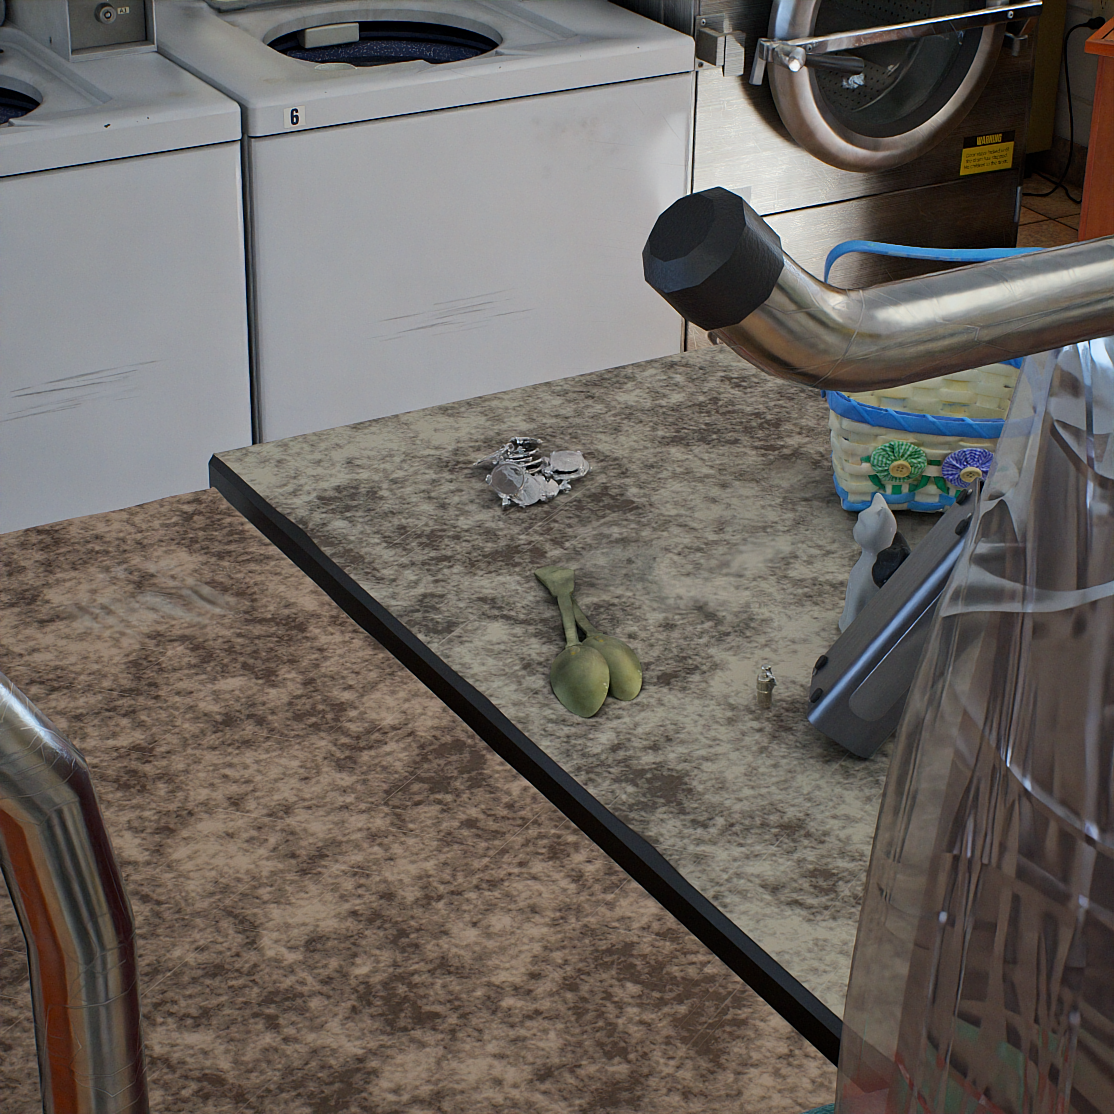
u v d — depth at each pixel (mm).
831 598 1964
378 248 3308
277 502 2102
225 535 2053
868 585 1882
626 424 2262
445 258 3370
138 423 3225
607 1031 1472
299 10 3626
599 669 1822
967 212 3919
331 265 3281
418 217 3321
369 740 1765
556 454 2154
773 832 1661
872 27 3563
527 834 1660
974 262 3971
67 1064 481
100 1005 475
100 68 3243
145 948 1537
